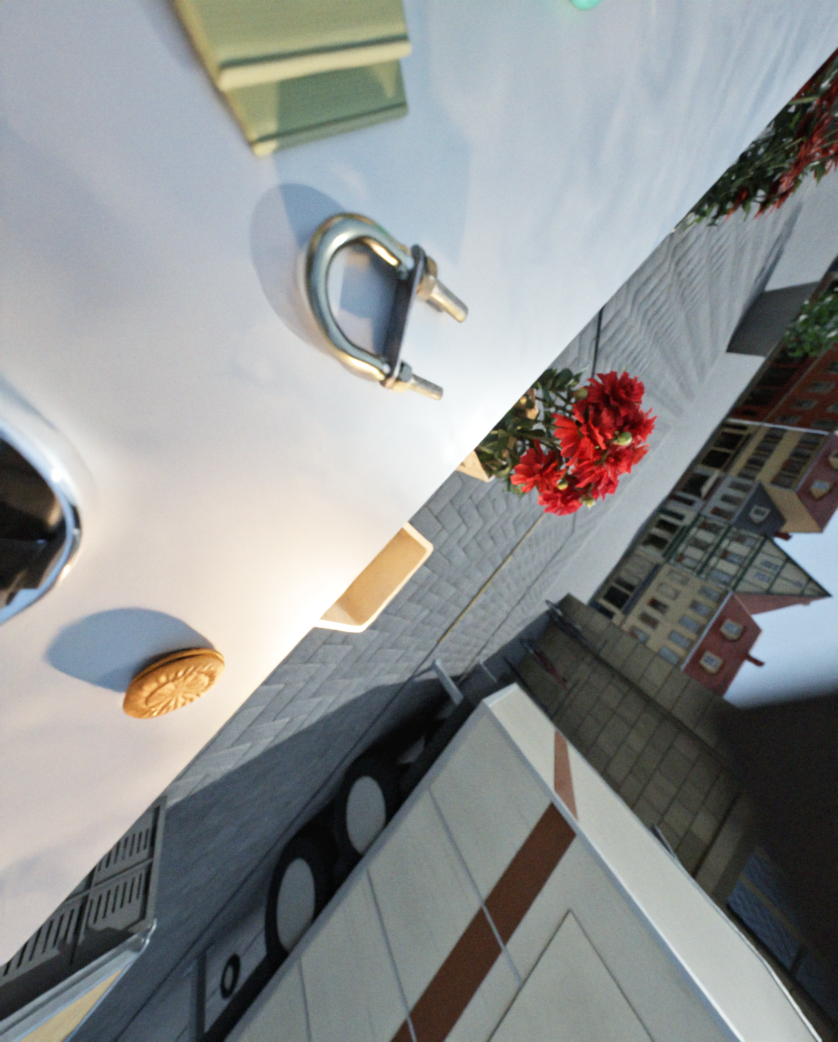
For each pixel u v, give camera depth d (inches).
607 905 44.17
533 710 106.19
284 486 5.55
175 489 4.38
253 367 4.29
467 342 6.91
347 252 4.37
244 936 88.87
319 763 61.48
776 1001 54.14
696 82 7.89
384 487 7.43
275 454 5.13
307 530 6.44
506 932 47.19
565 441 14.07
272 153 3.39
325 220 3.70
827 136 19.03
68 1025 22.21
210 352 3.88
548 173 6.11
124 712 5.17
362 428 6.10
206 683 6.07
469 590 72.05
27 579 3.30
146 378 3.60
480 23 4.10
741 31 8.12
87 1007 22.81
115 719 5.56
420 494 8.61
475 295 6.38
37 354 2.98
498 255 6.27
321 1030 50.82
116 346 3.31
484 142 4.93
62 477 3.13
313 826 74.86
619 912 43.33
